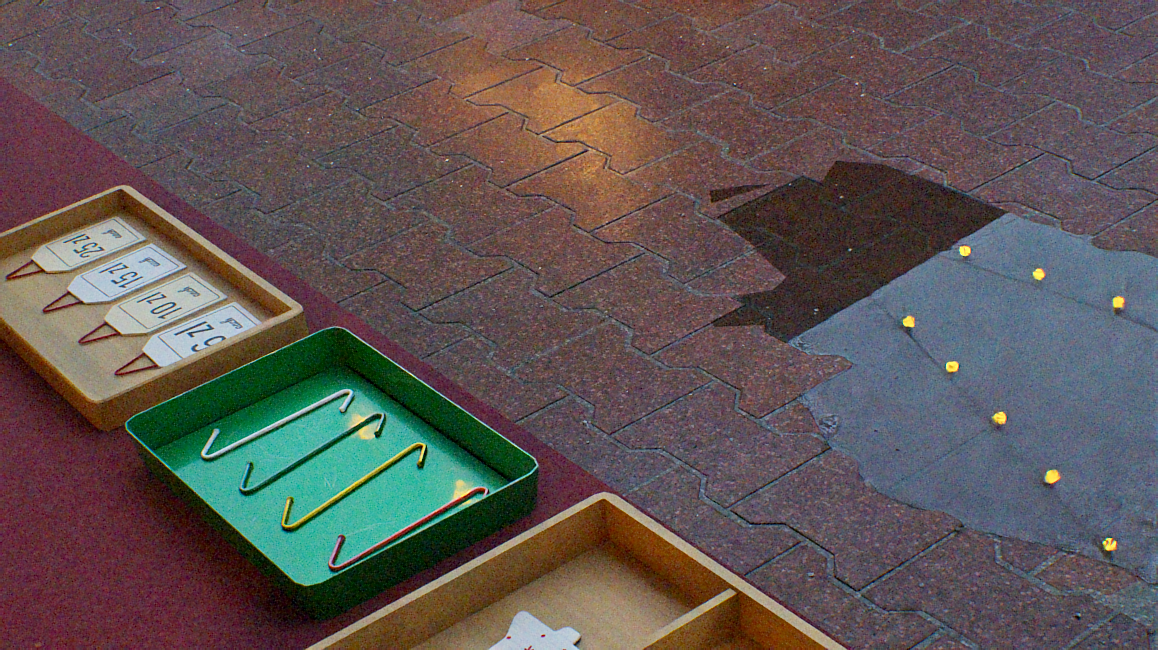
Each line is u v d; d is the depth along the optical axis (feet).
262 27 10.907
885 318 7.542
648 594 2.448
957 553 6.267
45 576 2.653
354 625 2.347
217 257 3.272
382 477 2.744
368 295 8.154
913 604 6.079
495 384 7.452
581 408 7.249
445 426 2.814
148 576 2.628
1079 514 6.363
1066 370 7.093
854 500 6.570
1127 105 8.865
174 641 2.502
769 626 2.302
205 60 10.595
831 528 6.455
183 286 3.270
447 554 2.585
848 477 6.685
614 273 8.074
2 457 2.924
